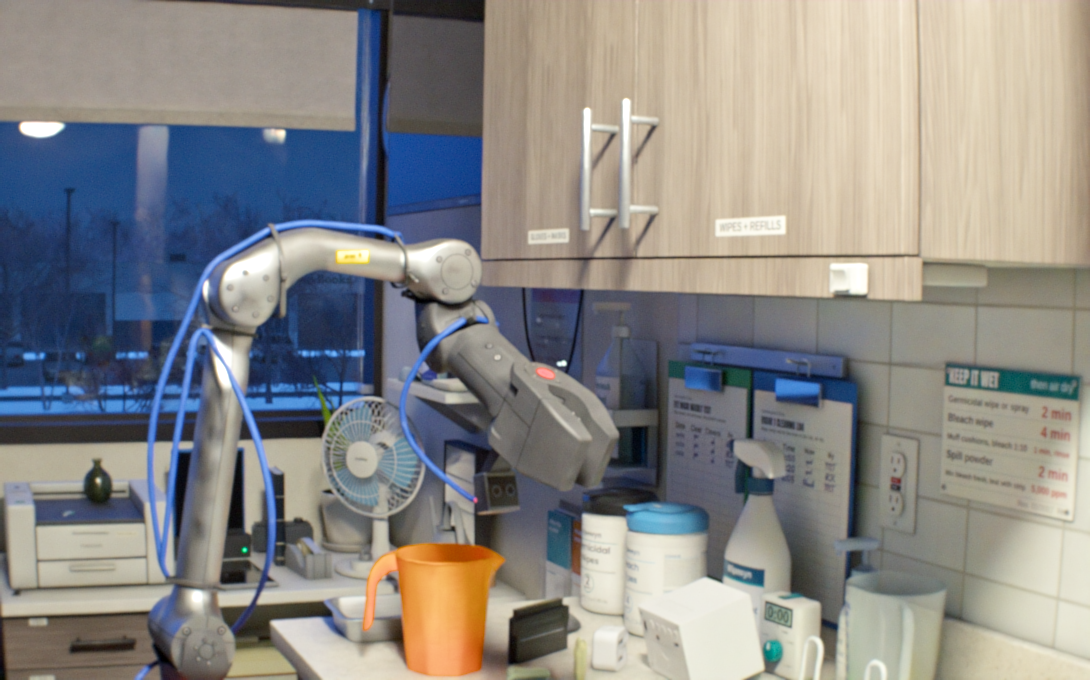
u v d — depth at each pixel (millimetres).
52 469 3062
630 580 1761
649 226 1432
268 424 3269
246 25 3243
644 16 1435
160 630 1267
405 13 2820
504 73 1799
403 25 2832
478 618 1572
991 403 1395
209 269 1287
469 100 2470
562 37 1628
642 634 1745
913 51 1043
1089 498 1261
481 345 1354
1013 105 1089
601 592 1868
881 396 1579
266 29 3265
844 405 1609
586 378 2323
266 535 3101
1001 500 1378
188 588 1268
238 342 1301
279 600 2743
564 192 1627
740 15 1258
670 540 1727
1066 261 1124
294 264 1296
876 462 1587
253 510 3275
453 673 1560
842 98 1114
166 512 1267
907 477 1527
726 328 1903
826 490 1643
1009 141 1088
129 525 2709
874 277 1082
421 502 3131
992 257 1085
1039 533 1327
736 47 1266
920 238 1054
